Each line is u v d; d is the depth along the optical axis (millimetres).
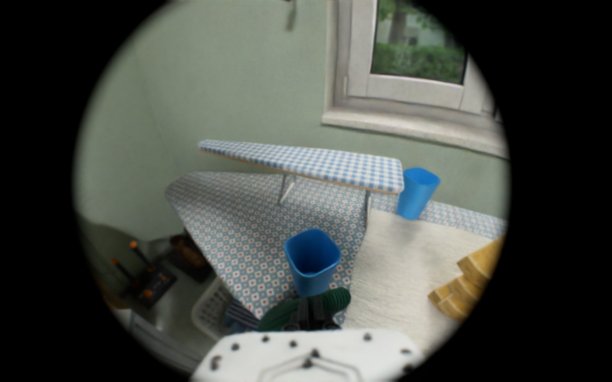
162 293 1112
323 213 435
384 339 79
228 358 74
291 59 580
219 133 912
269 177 563
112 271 1014
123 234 1059
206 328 781
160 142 1164
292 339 87
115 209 992
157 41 767
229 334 958
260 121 765
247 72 671
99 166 870
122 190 1012
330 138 670
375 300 277
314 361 70
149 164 1131
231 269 332
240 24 581
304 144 731
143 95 992
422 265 317
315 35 512
